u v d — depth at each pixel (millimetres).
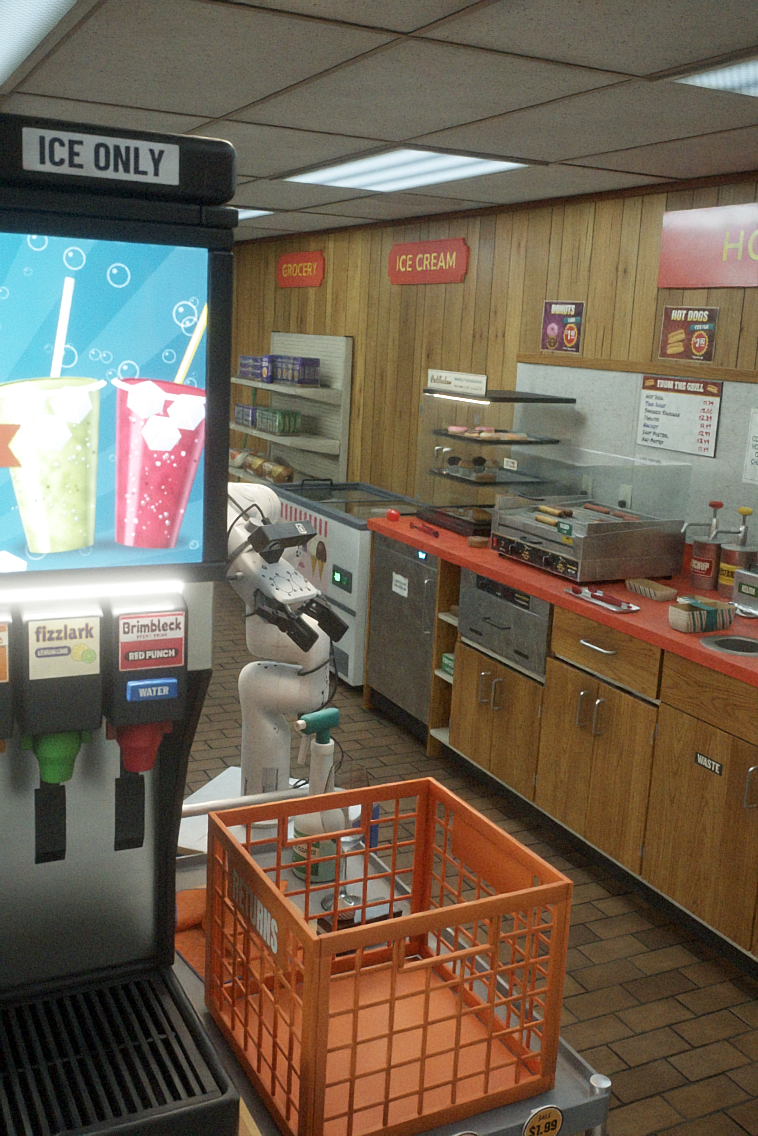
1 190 840
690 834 3250
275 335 7846
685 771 3256
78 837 1153
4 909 1134
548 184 4504
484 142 3586
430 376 4969
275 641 2093
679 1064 2772
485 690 4227
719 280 4044
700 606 3376
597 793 3637
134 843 1092
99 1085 1023
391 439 6450
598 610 3571
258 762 2158
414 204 5477
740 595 3697
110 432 921
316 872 1833
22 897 1140
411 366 6194
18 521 903
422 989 1229
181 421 946
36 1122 1038
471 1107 1294
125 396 920
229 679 5574
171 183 893
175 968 1578
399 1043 1420
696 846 3229
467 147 3700
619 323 4586
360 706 5273
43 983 1161
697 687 3195
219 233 922
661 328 4361
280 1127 1257
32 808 1125
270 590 1520
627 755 3490
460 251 5644
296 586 1561
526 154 3783
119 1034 1105
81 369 901
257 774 2163
